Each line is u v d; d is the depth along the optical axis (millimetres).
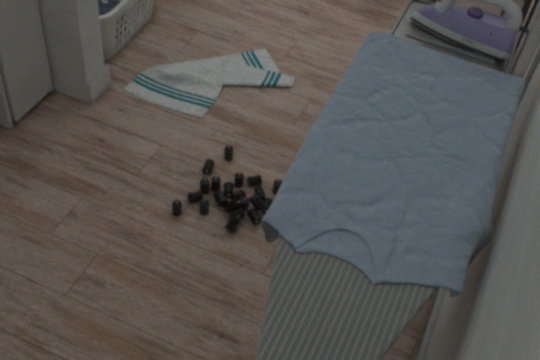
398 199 1377
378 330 1175
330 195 1365
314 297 1207
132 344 2074
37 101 2686
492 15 1754
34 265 2225
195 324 2141
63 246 2286
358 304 1206
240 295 2228
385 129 1512
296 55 3106
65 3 2447
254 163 2629
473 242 1326
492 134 1531
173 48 3051
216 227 2404
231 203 2416
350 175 1408
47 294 2159
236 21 3235
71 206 2402
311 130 1497
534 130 1482
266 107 2851
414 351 2155
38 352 2026
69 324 2097
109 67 2920
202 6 3288
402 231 1322
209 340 2109
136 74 2907
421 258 1283
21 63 2506
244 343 2114
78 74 2670
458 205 1375
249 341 2120
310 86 2970
